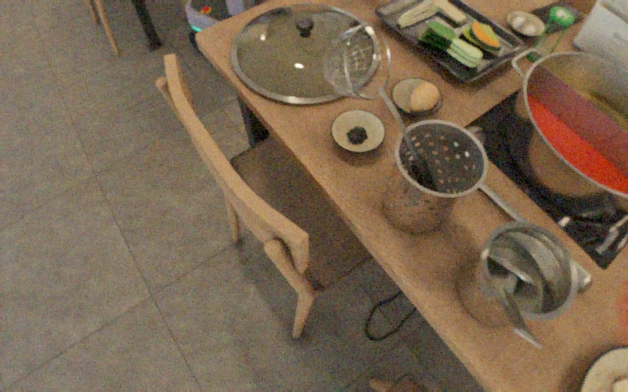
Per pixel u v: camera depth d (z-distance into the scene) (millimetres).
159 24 1879
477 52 629
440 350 1090
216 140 1490
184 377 1059
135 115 1564
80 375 1054
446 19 720
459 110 609
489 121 597
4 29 1946
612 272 466
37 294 1178
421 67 660
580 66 575
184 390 1041
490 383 406
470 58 635
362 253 781
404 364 1073
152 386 1045
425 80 611
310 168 555
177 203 1349
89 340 1108
